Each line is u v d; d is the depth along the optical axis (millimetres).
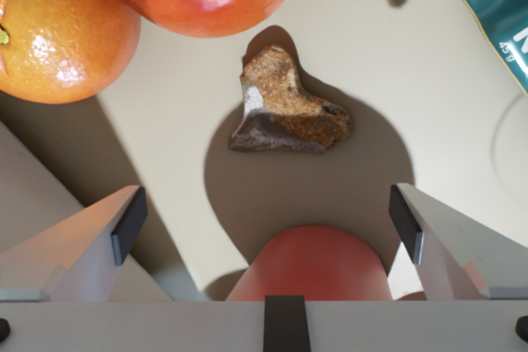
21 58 178
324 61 228
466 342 77
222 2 155
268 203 273
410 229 141
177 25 168
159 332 80
